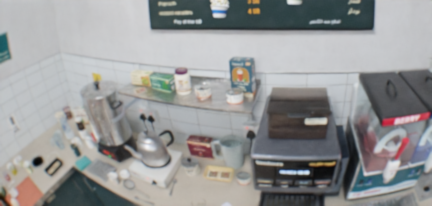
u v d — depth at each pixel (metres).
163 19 1.159
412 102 0.664
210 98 1.031
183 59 1.217
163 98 1.005
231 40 1.156
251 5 1.082
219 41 1.166
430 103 0.629
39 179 0.540
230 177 1.081
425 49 1.027
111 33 1.264
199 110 1.268
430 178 0.929
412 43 1.033
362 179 0.779
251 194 0.959
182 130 1.326
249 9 1.087
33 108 0.967
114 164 1.014
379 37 1.054
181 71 1.038
